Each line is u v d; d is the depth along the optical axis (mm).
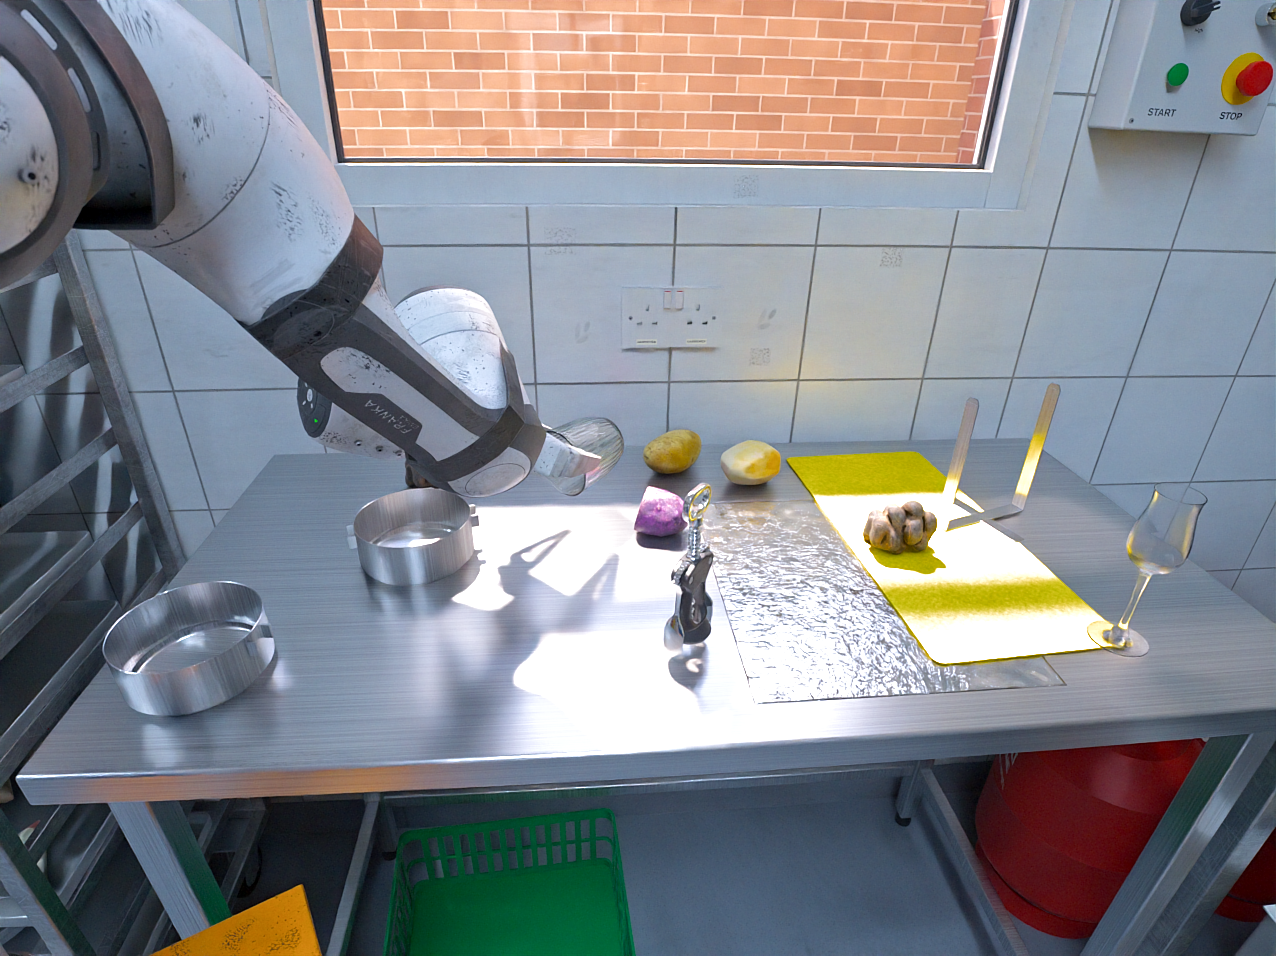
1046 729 610
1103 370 1114
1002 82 943
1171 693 642
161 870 655
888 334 1057
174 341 976
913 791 1459
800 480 1004
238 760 564
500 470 539
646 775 595
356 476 998
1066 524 908
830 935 1312
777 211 960
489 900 1360
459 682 647
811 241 983
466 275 967
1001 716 617
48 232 227
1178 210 1000
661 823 1520
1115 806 1107
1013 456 1085
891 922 1333
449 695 632
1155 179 977
